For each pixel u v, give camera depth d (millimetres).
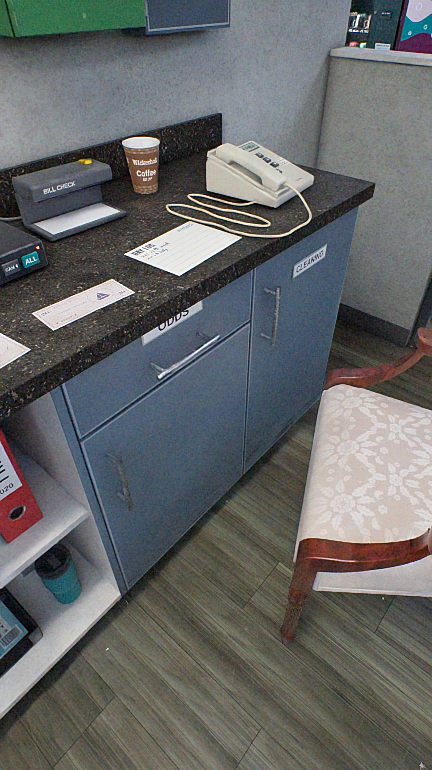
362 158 1814
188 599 1274
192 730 1053
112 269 834
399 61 1554
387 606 1262
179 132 1286
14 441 1041
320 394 1721
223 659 1163
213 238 929
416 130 1639
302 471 1604
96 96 1073
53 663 1057
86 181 933
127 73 1107
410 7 3996
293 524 1449
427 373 2002
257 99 1497
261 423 1393
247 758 1016
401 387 1933
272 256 950
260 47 1406
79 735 1046
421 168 1693
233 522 1454
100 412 793
